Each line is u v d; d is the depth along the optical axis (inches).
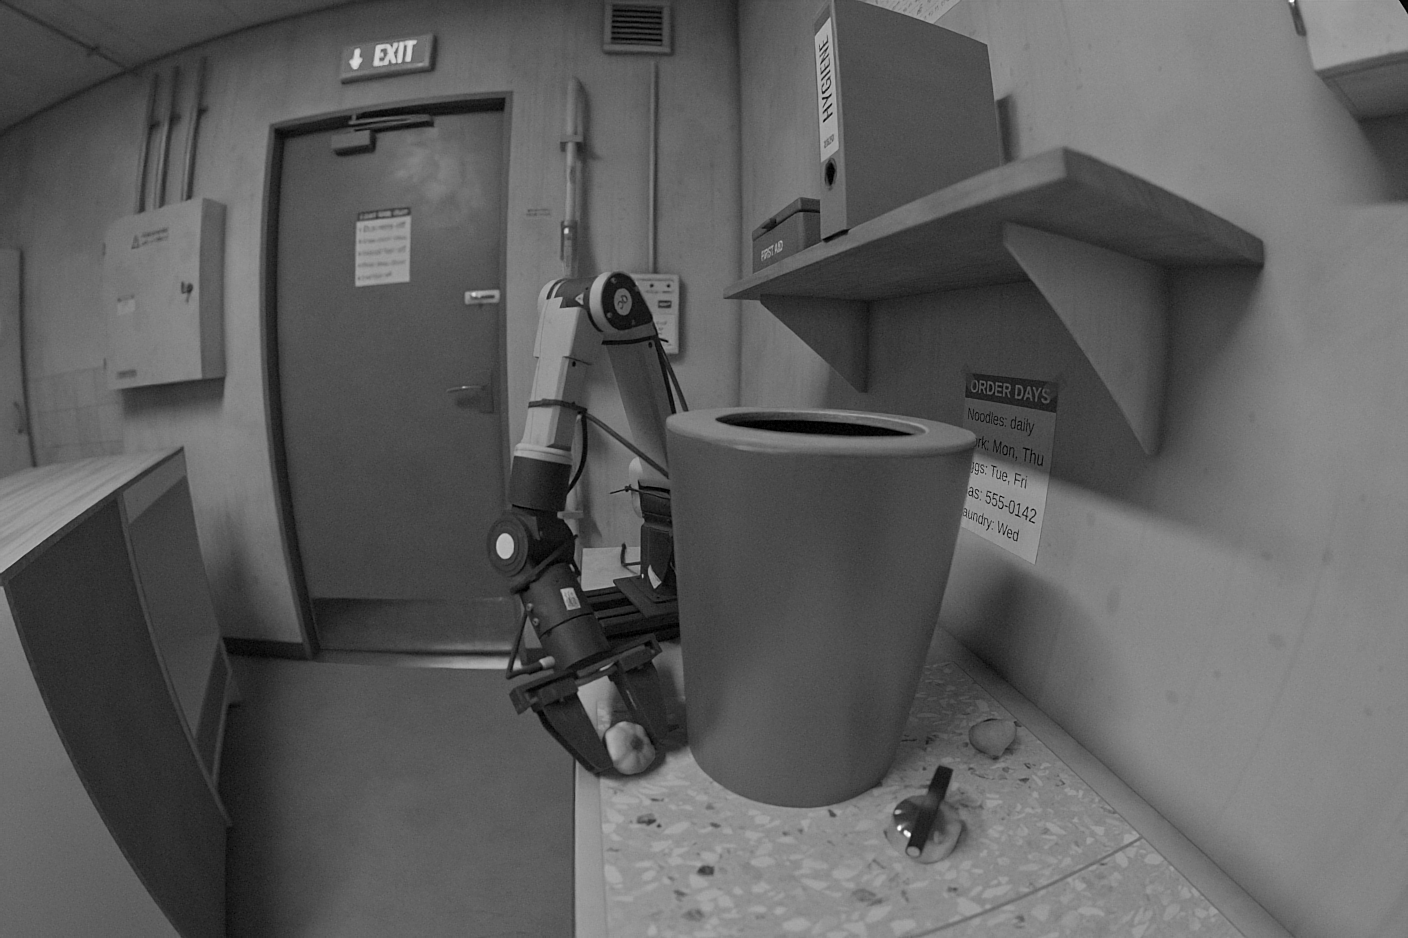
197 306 54.65
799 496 13.39
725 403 72.59
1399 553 6.05
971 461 14.65
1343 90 4.74
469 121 62.68
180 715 36.25
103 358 58.04
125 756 23.80
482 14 56.38
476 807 49.25
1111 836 12.49
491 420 72.21
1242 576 11.18
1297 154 7.50
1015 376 22.30
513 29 57.59
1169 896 9.49
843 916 11.90
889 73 17.40
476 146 63.68
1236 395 11.35
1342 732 6.93
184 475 52.31
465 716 64.46
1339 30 3.76
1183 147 11.44
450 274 67.22
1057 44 15.41
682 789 17.41
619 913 12.33
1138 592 15.48
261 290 60.80
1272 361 9.93
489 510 74.81
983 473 25.03
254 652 71.32
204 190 55.80
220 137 54.33
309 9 51.12
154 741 29.34
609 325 20.78
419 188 63.92
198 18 43.65
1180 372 13.48
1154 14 10.46
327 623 75.14
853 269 23.02
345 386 68.38
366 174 62.28
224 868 33.67
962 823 14.67
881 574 13.74
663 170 64.85
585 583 35.13
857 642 14.31
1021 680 21.64
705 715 17.37
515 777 54.35
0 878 12.50
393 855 41.32
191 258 53.04
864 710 15.15
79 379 57.67
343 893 35.77
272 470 66.30
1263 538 10.49
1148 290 13.32
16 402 53.36
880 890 12.61
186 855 27.31
